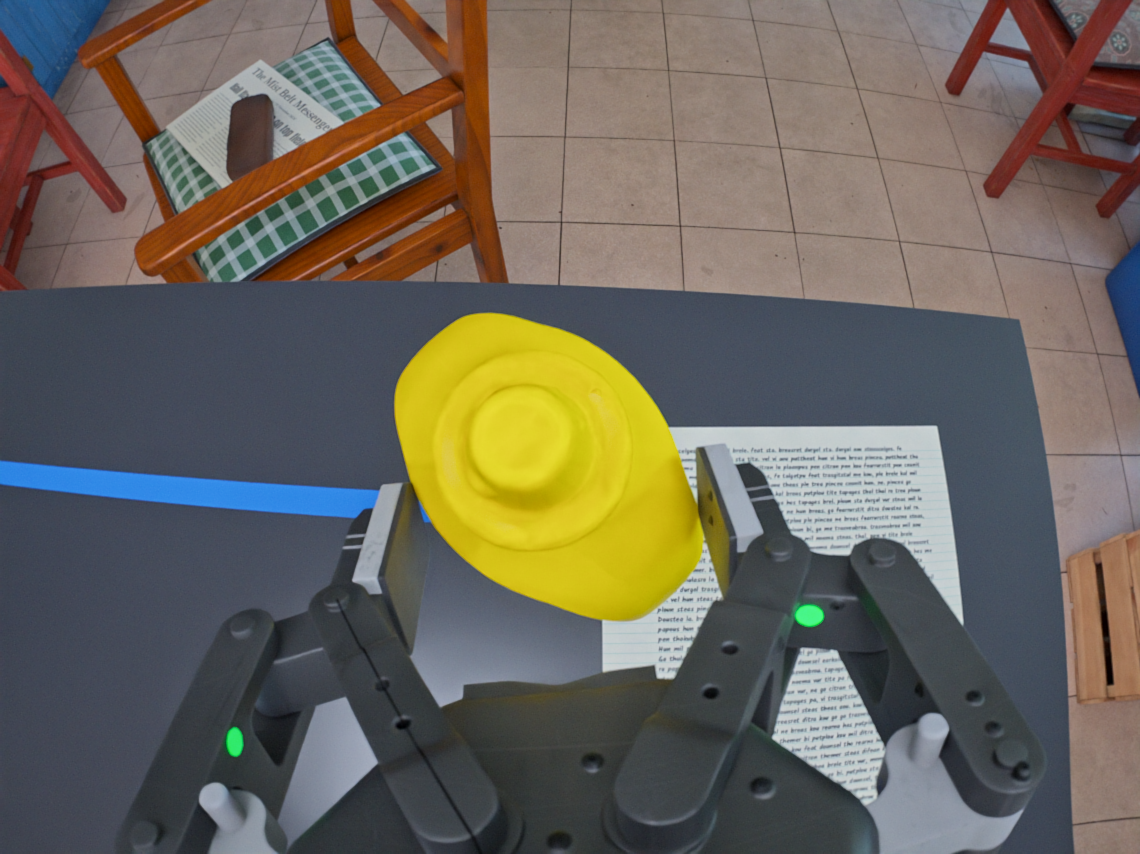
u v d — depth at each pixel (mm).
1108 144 1741
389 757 94
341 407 611
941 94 1777
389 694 105
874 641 127
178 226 773
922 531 564
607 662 531
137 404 614
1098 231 1607
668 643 536
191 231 769
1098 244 1590
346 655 120
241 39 1882
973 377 618
